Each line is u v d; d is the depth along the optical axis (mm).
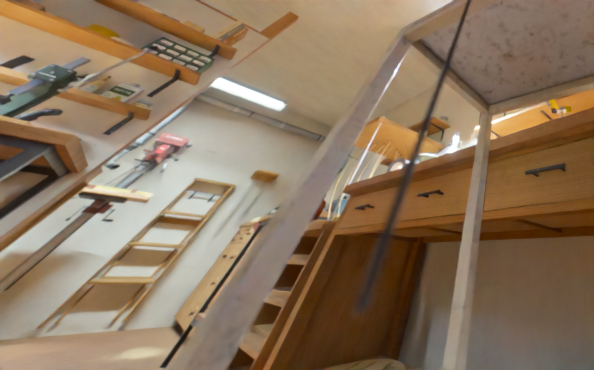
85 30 1268
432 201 882
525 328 966
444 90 2898
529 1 426
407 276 1386
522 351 928
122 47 1353
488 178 781
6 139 829
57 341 1824
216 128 3124
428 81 3135
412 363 1156
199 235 2694
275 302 1095
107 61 1394
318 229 1252
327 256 1122
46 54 1255
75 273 2107
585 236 1035
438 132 2366
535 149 735
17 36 1213
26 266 1871
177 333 2138
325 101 3601
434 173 980
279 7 2301
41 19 1210
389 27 2450
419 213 886
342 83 3230
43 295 1977
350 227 1129
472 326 1093
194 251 2627
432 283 1359
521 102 634
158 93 1495
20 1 1160
